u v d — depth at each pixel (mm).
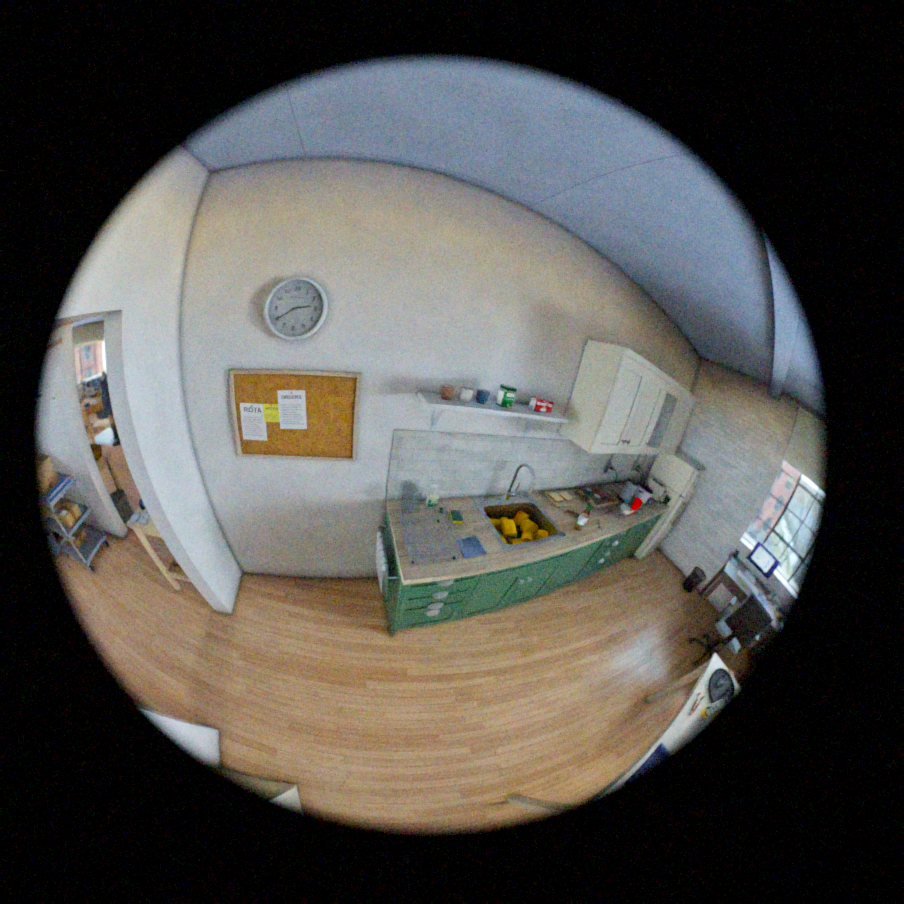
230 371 931
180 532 840
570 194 647
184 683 511
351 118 318
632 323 1424
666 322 1515
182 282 638
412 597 1199
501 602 1556
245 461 1178
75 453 609
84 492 745
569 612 1722
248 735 446
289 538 1501
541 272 1116
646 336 1521
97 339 2417
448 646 1419
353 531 1610
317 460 1305
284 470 1274
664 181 254
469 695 1063
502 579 1351
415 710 937
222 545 1300
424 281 1025
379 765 537
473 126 369
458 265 1019
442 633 1518
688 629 1216
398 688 1071
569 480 1991
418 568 1096
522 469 1746
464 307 1132
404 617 1294
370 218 808
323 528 1533
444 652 1370
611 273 1190
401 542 1235
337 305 978
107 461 1172
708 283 651
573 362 1448
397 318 1082
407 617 1319
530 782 389
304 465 1296
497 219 923
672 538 2341
